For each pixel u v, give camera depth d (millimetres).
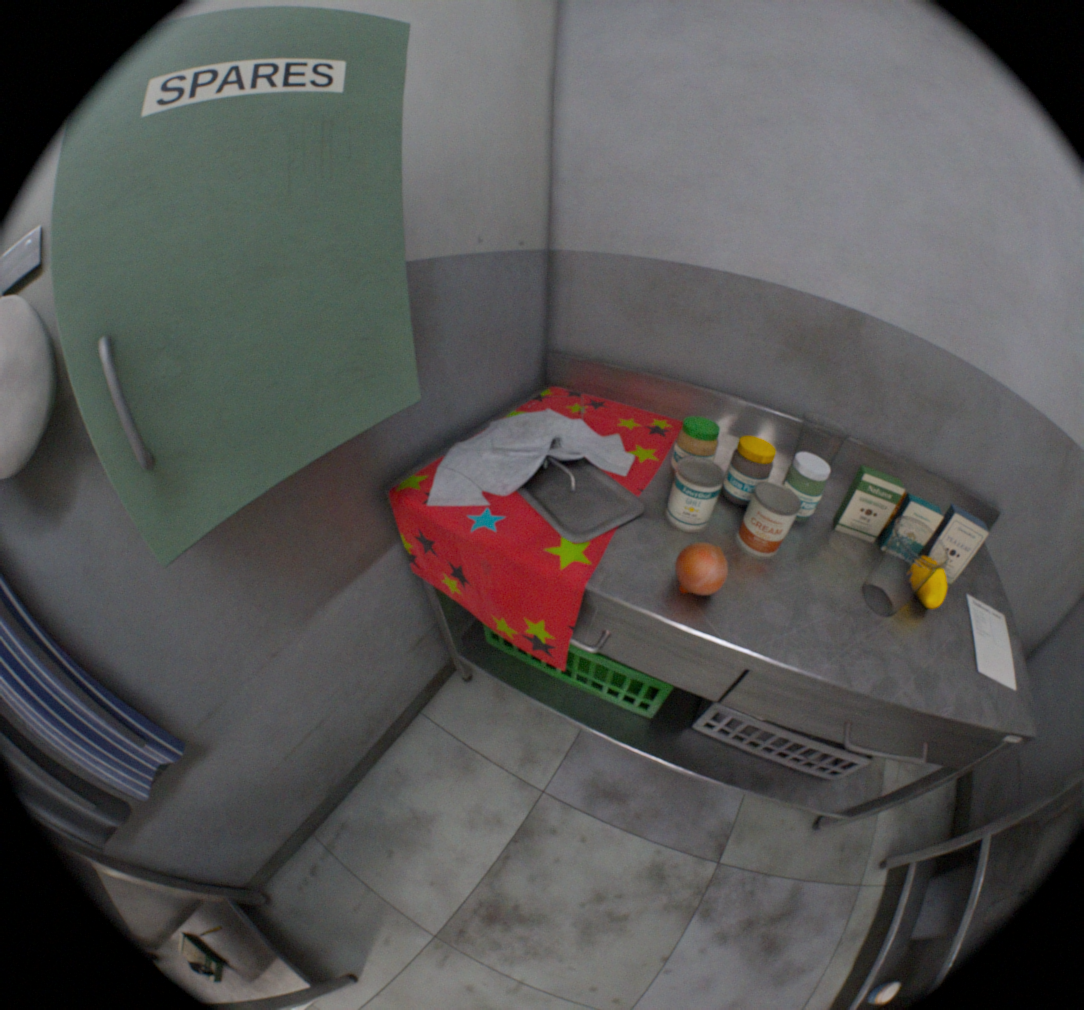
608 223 790
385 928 492
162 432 188
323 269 271
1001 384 445
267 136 148
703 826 810
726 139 536
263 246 208
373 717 878
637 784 941
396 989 308
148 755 240
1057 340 264
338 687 731
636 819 849
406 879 645
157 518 198
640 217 746
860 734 426
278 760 573
